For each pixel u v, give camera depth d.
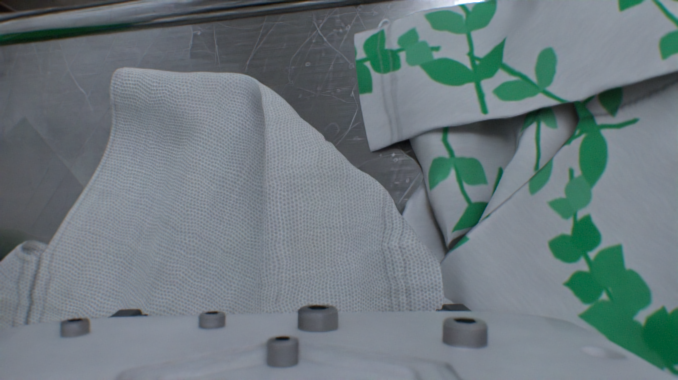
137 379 0.064
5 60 0.332
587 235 0.250
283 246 0.253
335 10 0.300
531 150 0.250
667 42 0.242
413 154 0.282
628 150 0.259
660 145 0.258
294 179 0.258
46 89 0.324
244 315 0.095
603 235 0.251
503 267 0.240
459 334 0.077
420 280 0.240
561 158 0.253
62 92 0.322
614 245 0.250
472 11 0.279
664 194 0.255
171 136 0.295
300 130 0.269
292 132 0.266
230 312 0.277
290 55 0.301
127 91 0.296
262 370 0.070
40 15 0.322
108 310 0.282
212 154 0.287
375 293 0.252
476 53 0.271
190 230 0.276
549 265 0.241
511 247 0.242
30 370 0.070
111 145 0.307
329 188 0.265
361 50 0.291
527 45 0.257
